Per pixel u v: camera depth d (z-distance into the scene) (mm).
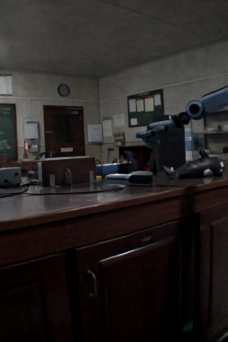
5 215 820
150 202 1103
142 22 4542
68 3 3749
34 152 7202
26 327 797
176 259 1202
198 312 1332
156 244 1129
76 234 905
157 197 1112
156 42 5529
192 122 6075
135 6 3953
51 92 7430
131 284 1049
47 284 842
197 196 1282
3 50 5385
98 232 957
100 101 8284
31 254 813
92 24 4540
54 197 1117
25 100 7002
